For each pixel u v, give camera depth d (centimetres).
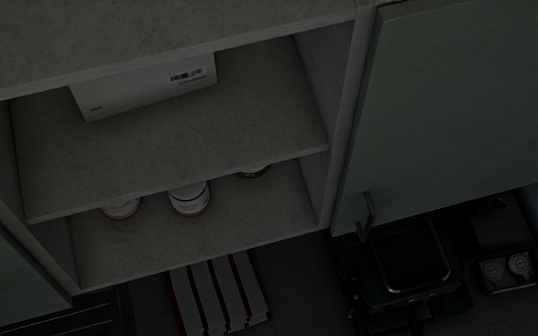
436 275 145.6
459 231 157.8
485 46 78.8
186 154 96.8
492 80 86.9
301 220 124.2
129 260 120.8
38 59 66.2
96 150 96.9
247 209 124.9
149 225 123.4
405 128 92.3
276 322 174.7
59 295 111.9
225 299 174.8
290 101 100.4
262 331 173.7
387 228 152.8
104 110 97.3
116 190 94.4
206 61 95.6
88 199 93.9
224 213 124.5
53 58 66.3
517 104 95.5
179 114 99.3
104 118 98.9
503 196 189.4
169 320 174.6
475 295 178.1
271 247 182.7
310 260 181.4
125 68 67.3
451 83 84.5
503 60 83.0
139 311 175.4
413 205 121.3
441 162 106.9
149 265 120.5
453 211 157.8
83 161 96.2
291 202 125.6
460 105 90.7
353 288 174.5
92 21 68.1
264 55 103.6
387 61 75.7
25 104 99.7
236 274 177.4
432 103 87.9
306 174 122.8
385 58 75.1
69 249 117.5
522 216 187.1
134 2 69.1
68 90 100.7
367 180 104.9
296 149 97.3
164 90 98.1
